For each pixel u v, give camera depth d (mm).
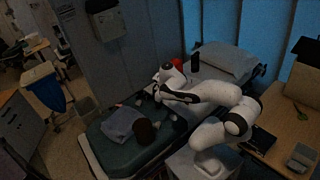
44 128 2550
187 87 1697
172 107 1524
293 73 1066
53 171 1979
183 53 3131
